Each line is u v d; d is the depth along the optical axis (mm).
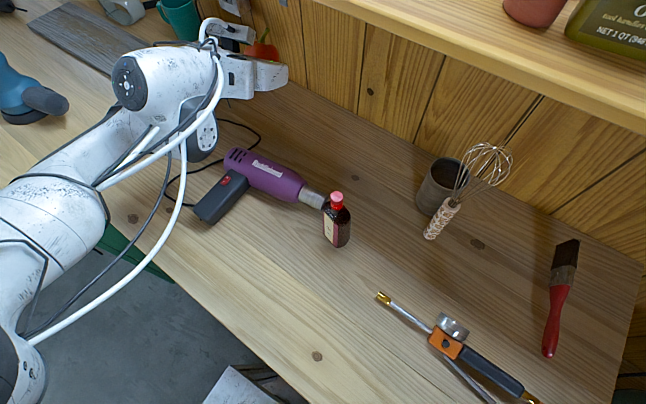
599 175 528
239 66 499
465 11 336
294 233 640
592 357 525
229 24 540
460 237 633
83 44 828
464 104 587
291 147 750
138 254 1055
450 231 639
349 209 666
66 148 429
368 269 602
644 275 623
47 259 313
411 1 346
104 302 1387
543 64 292
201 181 704
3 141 689
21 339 297
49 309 1374
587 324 550
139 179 708
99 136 464
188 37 841
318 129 777
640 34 278
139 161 733
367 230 642
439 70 567
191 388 1223
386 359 526
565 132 510
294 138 764
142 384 1231
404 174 709
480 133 613
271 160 663
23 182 340
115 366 1263
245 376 643
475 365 492
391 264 606
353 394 502
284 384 1099
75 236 345
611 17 279
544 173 591
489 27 321
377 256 615
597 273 594
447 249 621
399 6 341
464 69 536
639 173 486
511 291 579
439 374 514
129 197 685
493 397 498
